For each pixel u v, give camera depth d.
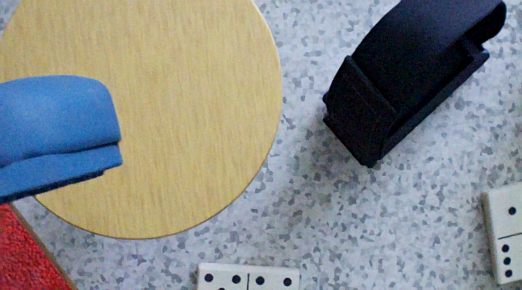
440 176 0.333
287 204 0.329
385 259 0.332
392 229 0.332
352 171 0.330
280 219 0.329
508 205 0.325
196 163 0.262
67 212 0.260
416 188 0.332
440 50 0.211
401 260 0.332
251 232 0.328
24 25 0.257
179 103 0.261
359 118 0.246
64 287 1.057
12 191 0.074
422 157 0.332
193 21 0.261
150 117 0.261
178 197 0.262
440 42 0.212
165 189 0.261
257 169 0.263
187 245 0.327
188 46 0.261
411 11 0.222
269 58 0.262
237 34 0.262
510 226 0.326
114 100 0.260
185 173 0.262
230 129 0.262
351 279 0.331
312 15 0.328
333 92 0.250
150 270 0.326
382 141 0.250
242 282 0.319
